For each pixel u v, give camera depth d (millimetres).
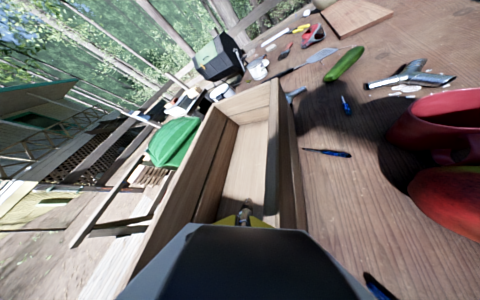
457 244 135
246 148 362
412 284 135
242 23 1664
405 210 166
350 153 240
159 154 746
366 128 251
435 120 194
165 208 198
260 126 388
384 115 247
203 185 275
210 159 300
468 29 260
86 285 1448
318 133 300
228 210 274
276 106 195
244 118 398
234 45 1686
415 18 352
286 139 198
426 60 249
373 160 215
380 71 311
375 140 231
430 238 145
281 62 652
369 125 251
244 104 329
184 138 805
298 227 150
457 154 171
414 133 165
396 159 200
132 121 2171
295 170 209
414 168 184
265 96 290
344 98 319
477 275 121
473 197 103
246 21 1636
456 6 306
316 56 501
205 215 256
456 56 242
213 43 1478
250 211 116
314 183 242
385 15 405
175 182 220
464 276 124
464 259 129
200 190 259
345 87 338
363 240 170
